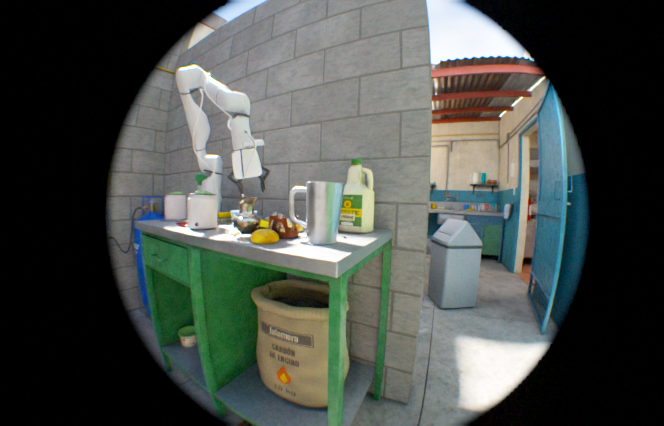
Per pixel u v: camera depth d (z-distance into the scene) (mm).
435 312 1875
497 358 1212
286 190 1163
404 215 906
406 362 928
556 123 1414
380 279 964
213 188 1023
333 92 1018
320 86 1047
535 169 3609
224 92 673
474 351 1311
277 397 780
